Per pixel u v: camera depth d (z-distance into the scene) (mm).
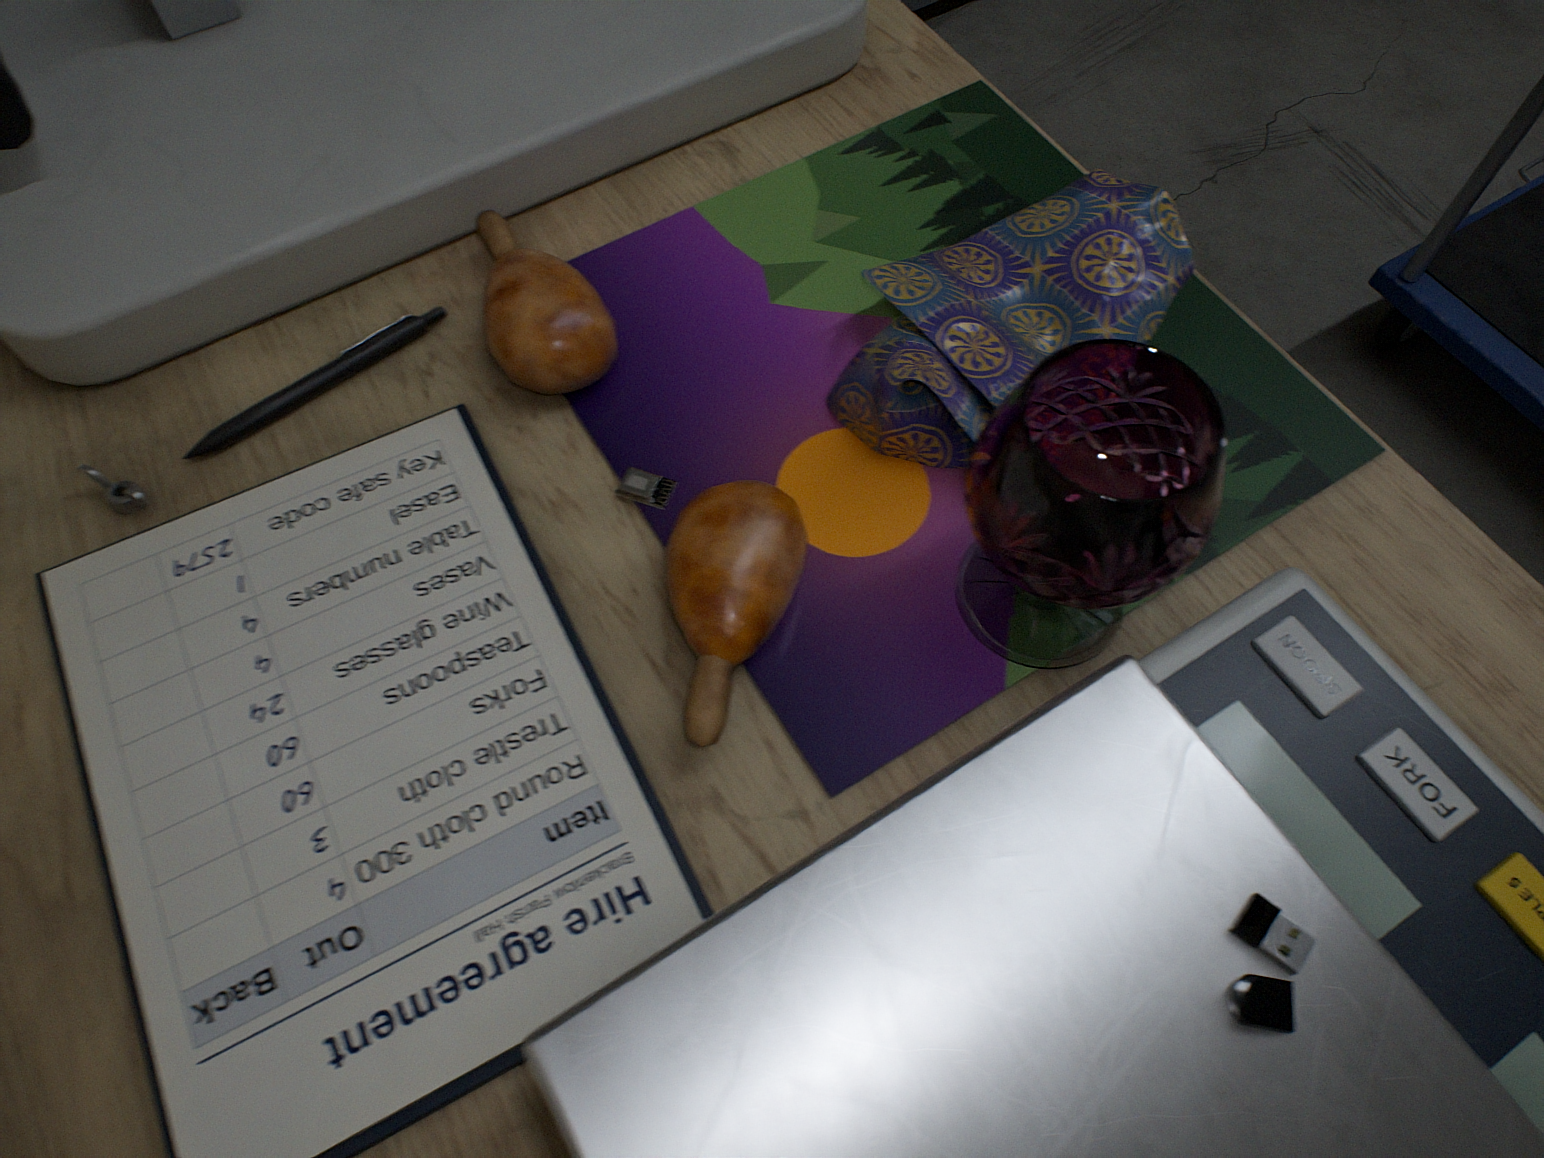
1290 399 510
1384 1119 272
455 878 394
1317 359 1674
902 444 479
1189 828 308
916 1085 276
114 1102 368
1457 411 1625
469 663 436
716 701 408
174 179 525
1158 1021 283
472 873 395
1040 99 1967
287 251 511
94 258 500
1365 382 1652
